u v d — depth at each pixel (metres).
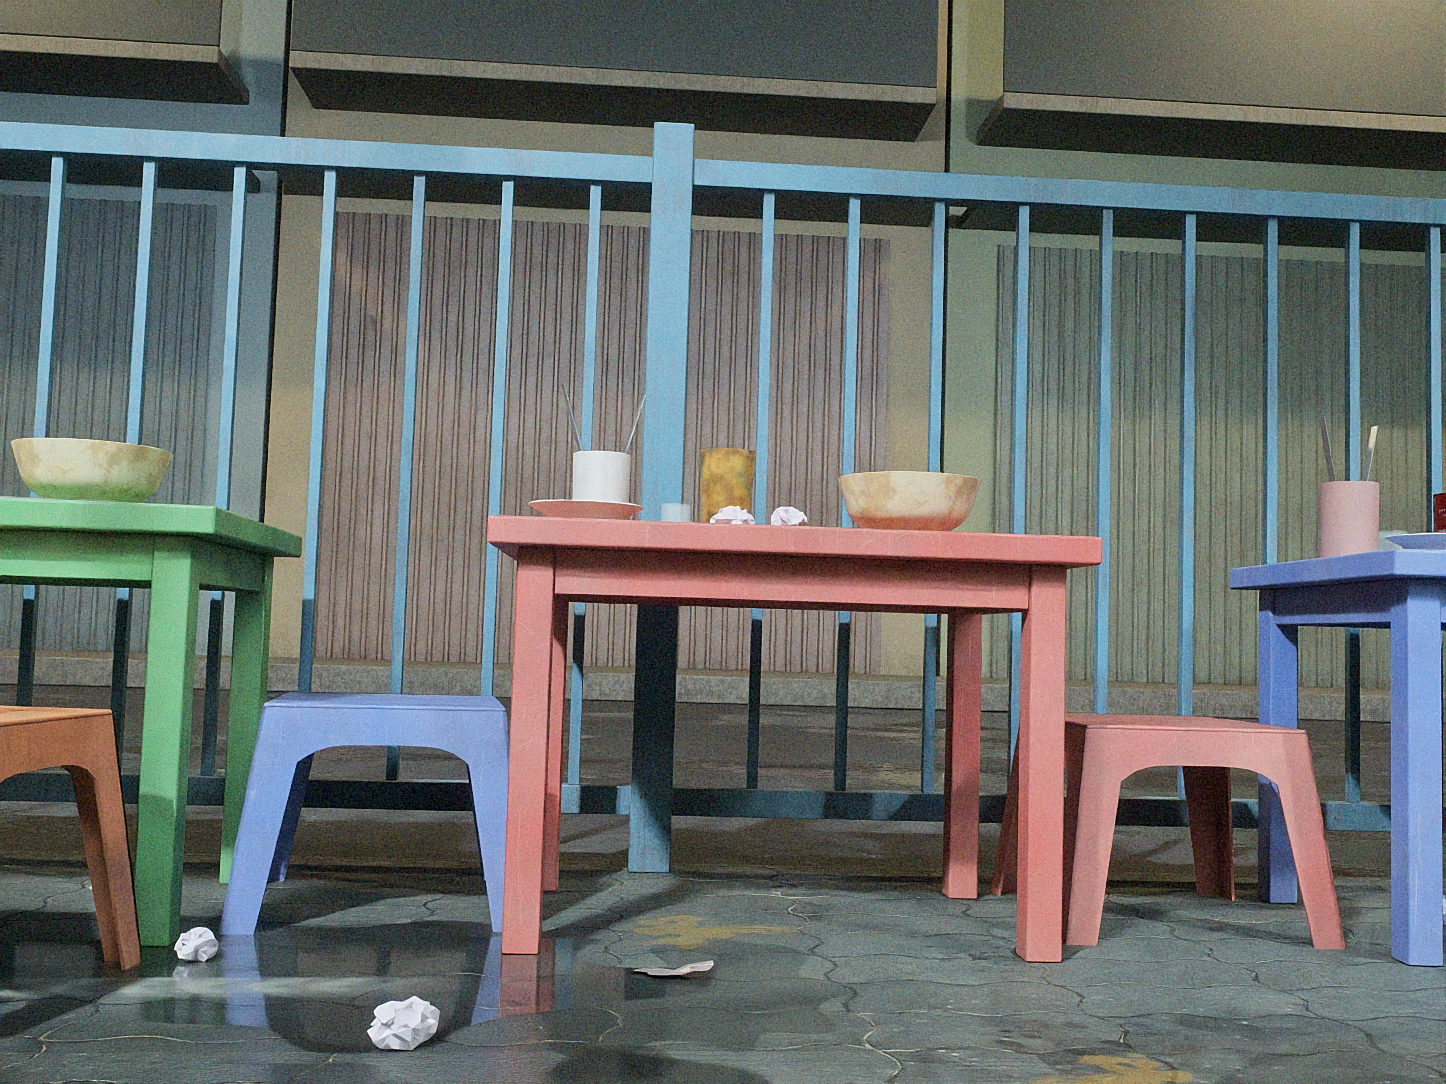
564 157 2.051
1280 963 1.524
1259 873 1.920
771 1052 1.138
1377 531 1.832
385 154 2.033
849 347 2.073
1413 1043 1.223
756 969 1.422
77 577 1.460
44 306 1.996
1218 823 1.924
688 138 2.055
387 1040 1.106
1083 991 1.372
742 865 2.069
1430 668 1.550
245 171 2.030
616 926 1.610
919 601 1.512
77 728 1.290
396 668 1.995
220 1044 1.114
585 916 1.661
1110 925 1.705
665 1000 1.290
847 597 1.507
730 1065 1.100
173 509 1.439
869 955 1.501
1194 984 1.415
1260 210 2.120
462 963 1.409
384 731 1.577
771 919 1.677
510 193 2.054
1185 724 1.699
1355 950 1.603
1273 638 1.911
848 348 2.073
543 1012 1.237
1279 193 2.124
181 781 1.462
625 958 1.452
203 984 1.296
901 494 1.581
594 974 1.380
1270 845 1.892
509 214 2.051
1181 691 2.075
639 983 1.350
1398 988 1.425
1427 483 2.133
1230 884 1.902
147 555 1.468
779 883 1.926
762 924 1.646
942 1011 1.281
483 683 2.002
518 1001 1.271
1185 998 1.357
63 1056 1.071
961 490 1.597
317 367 2.017
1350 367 2.125
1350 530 1.822
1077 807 1.620
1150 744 1.637
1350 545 1.821
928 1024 1.236
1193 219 2.124
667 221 2.045
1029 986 1.386
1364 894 1.983
